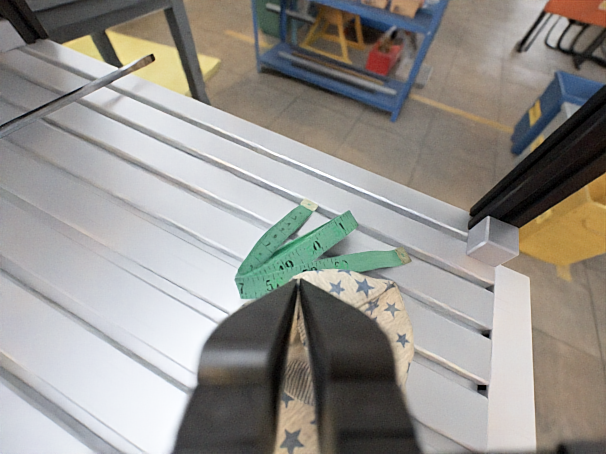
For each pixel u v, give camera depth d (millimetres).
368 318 82
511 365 173
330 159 264
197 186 225
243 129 275
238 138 268
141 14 695
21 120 225
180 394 142
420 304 199
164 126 264
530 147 1480
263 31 2371
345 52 2139
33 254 176
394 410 58
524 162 187
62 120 253
